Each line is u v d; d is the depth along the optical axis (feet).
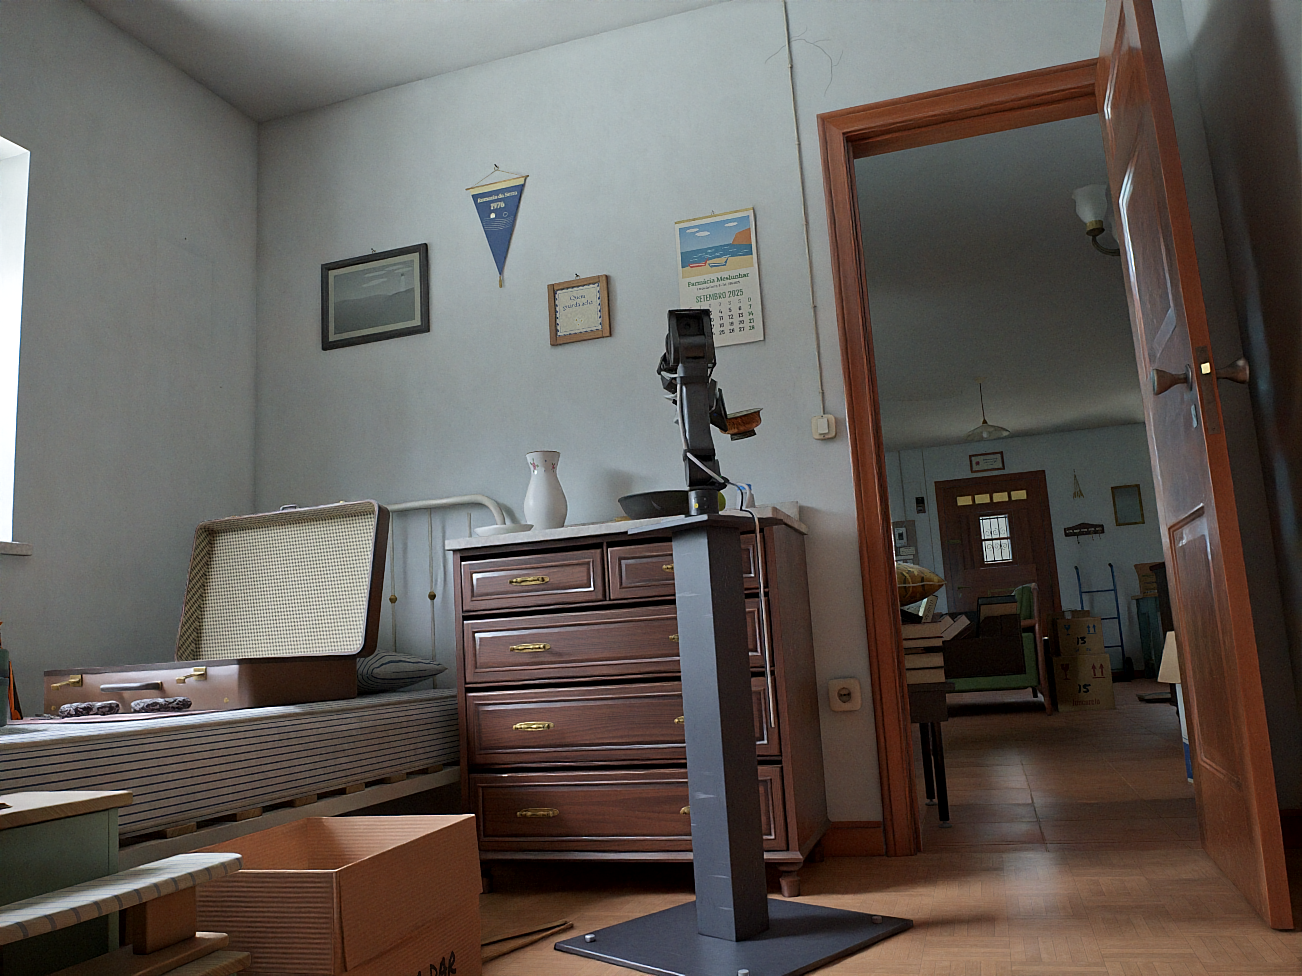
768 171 9.789
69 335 8.941
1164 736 15.824
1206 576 6.669
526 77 10.773
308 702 7.428
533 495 9.314
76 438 8.903
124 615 9.208
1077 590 33.148
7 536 8.184
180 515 10.021
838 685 8.831
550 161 10.544
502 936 6.716
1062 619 22.168
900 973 5.547
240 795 6.170
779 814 7.452
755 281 9.654
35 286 8.641
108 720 5.958
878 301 19.632
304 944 4.378
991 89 9.169
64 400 8.820
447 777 8.446
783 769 7.500
